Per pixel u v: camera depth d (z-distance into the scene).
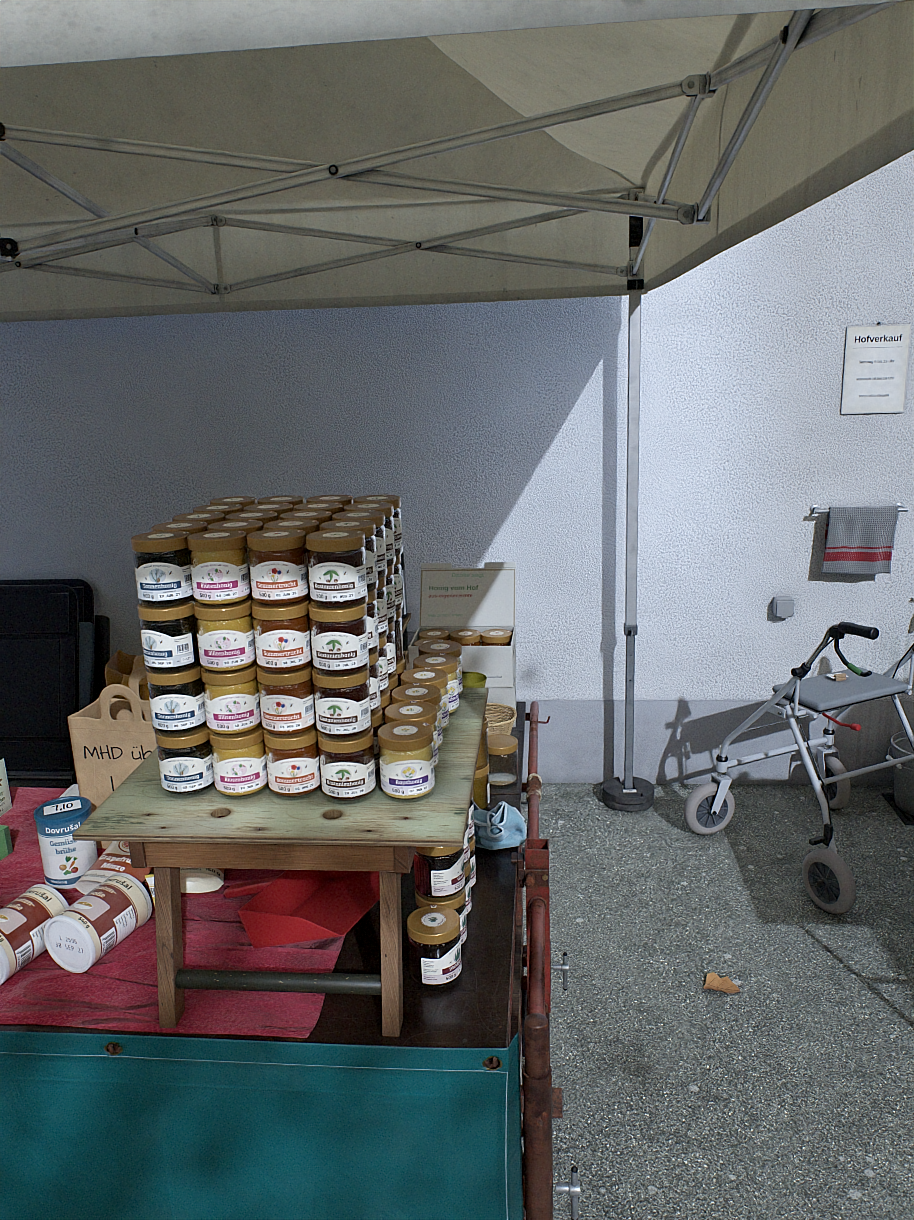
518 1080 1.375
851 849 3.399
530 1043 1.373
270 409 3.708
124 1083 1.410
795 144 1.303
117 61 2.776
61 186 2.327
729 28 1.595
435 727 1.504
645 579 3.751
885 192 3.318
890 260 3.373
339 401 3.676
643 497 3.668
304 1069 1.373
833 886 2.988
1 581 3.959
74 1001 1.475
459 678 1.823
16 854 1.927
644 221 3.268
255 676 1.423
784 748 3.593
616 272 3.302
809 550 3.664
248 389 3.695
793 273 3.412
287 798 1.442
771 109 1.438
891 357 3.449
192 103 2.891
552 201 1.912
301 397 3.685
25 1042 1.406
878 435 3.531
